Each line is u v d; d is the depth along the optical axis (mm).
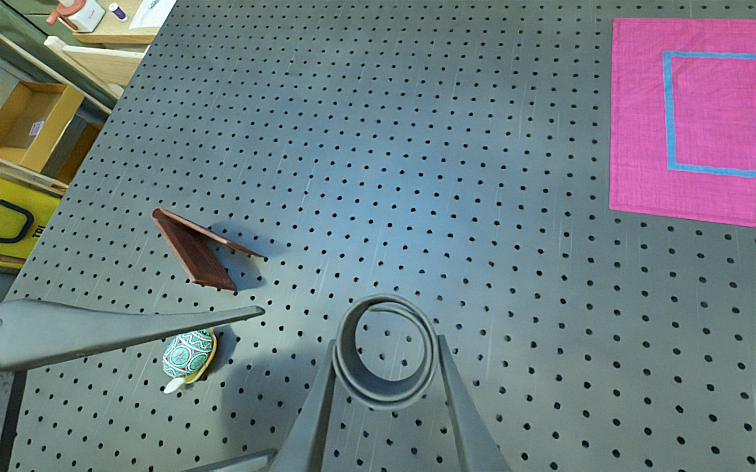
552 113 387
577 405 285
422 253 357
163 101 518
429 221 368
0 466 133
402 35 474
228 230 412
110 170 486
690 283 301
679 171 336
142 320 138
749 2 390
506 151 387
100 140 513
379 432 305
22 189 1436
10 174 1375
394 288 353
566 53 412
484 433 98
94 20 893
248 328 363
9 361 128
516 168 371
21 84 1389
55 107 1280
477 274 338
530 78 409
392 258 361
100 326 135
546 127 382
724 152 335
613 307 306
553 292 319
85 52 775
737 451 256
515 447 282
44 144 1263
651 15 409
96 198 472
